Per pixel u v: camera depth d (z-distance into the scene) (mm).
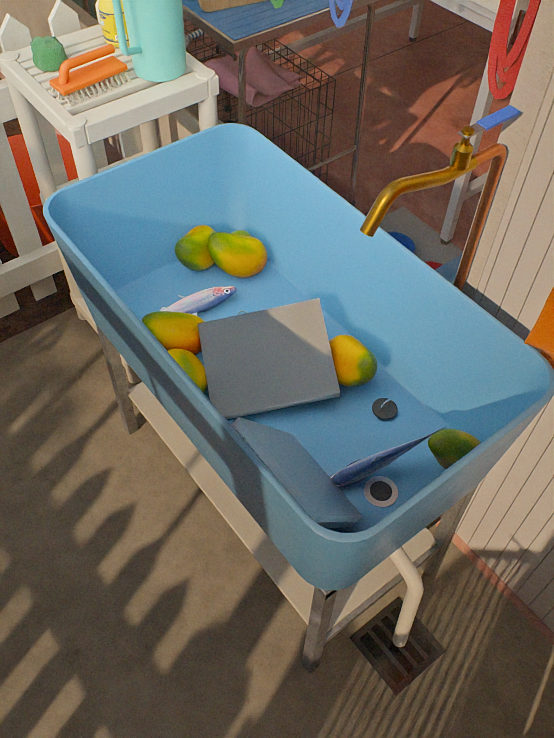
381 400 1419
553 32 926
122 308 1188
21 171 2460
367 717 1533
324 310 1577
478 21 1923
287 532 1087
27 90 1501
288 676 1582
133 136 2032
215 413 1057
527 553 1581
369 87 3115
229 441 1066
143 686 1562
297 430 1383
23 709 1528
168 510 1828
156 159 1469
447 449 1220
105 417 2002
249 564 1742
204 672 1583
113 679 1570
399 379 1461
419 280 1289
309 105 3016
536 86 985
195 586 1705
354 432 1383
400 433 1384
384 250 1332
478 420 1319
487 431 1310
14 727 1506
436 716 1537
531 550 1563
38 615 1653
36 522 1799
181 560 1745
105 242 1510
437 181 983
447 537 1568
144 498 1847
